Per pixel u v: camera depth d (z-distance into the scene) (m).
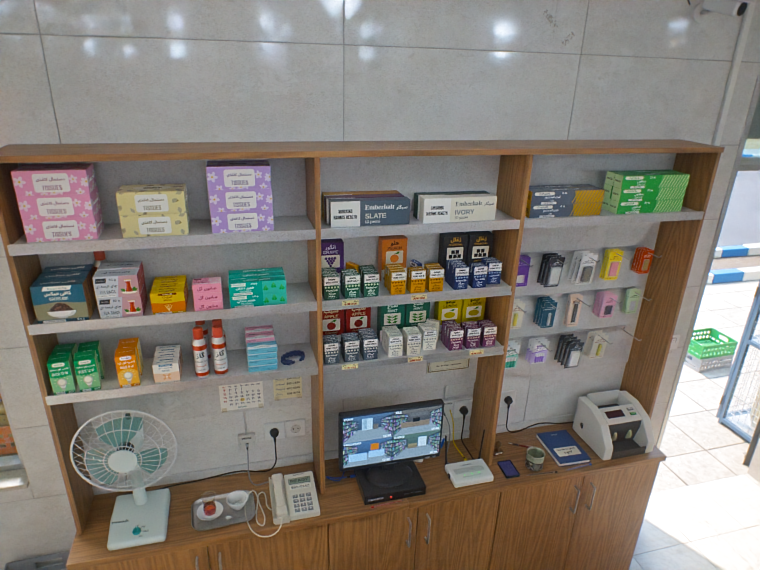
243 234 1.750
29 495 2.148
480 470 2.362
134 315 1.772
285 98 1.832
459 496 2.277
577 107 2.122
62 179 1.581
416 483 2.259
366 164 1.979
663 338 2.466
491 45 1.943
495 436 2.637
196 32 1.689
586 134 2.178
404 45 1.865
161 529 2.014
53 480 2.150
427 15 1.847
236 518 2.116
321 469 2.201
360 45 1.831
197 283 1.796
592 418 2.534
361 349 2.098
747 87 2.292
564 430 2.664
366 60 1.852
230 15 1.695
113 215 1.820
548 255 2.312
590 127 2.170
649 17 2.057
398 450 2.228
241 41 1.734
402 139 1.990
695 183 2.228
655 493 3.519
